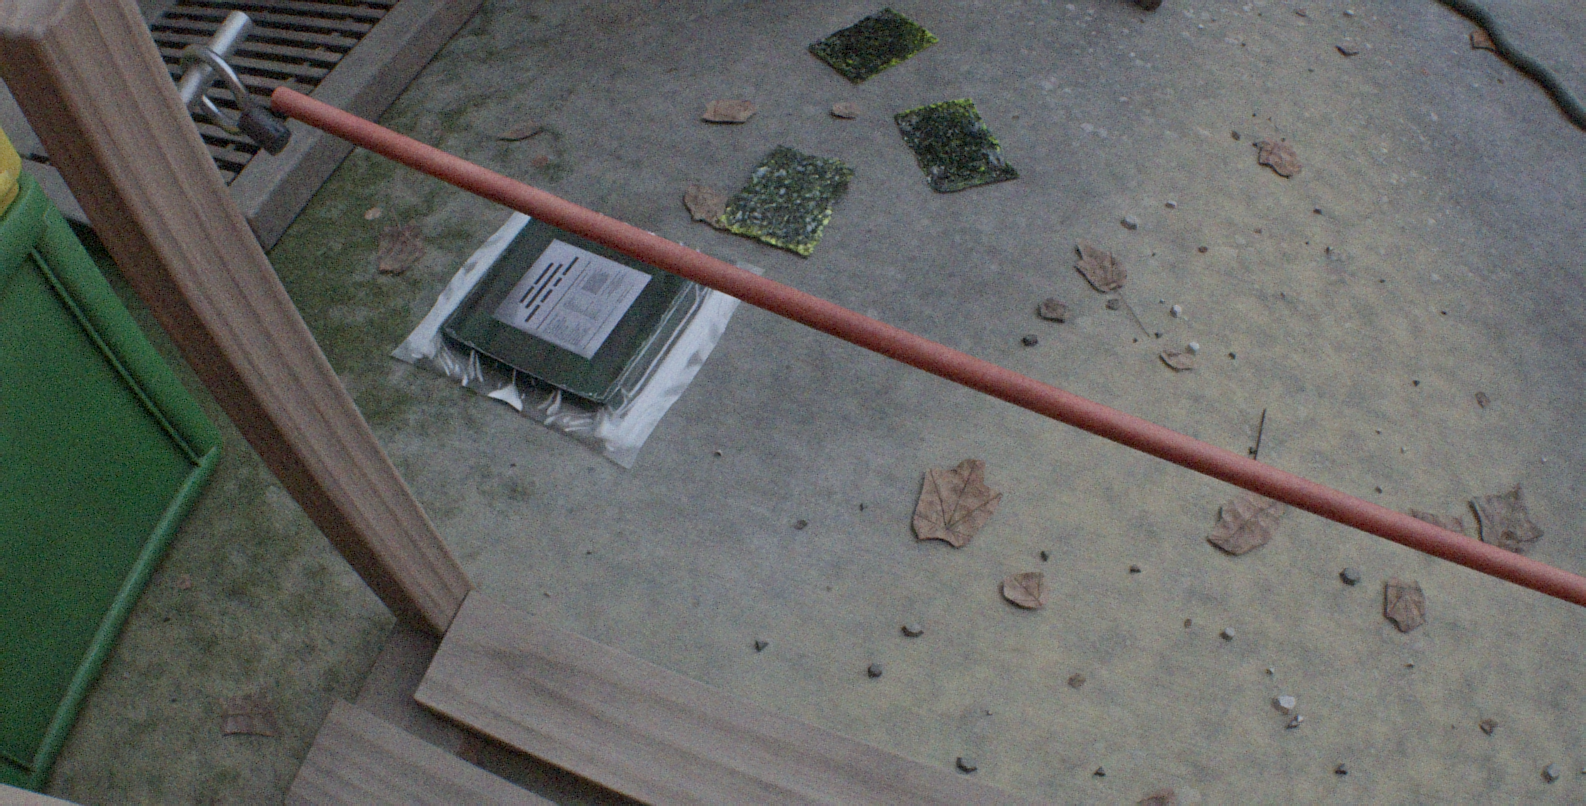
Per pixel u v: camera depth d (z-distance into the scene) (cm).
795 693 56.0
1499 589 57.0
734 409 66.1
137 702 55.3
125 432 54.8
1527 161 79.3
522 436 65.4
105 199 25.8
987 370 26.6
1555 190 77.3
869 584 59.4
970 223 74.3
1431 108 82.7
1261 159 77.6
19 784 48.4
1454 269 71.8
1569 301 70.1
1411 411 64.7
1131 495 62.0
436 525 62.0
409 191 78.2
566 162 79.1
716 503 62.5
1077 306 70.0
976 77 83.5
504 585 59.8
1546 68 84.8
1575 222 75.1
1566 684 53.0
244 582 60.0
